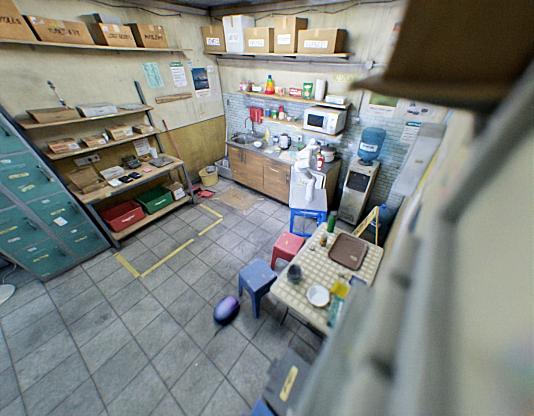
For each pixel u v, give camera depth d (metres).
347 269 1.638
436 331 0.241
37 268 2.280
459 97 0.414
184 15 2.884
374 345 0.285
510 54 0.386
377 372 0.308
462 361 0.211
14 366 1.811
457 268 0.300
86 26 2.238
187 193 3.598
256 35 2.564
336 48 2.199
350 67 2.388
